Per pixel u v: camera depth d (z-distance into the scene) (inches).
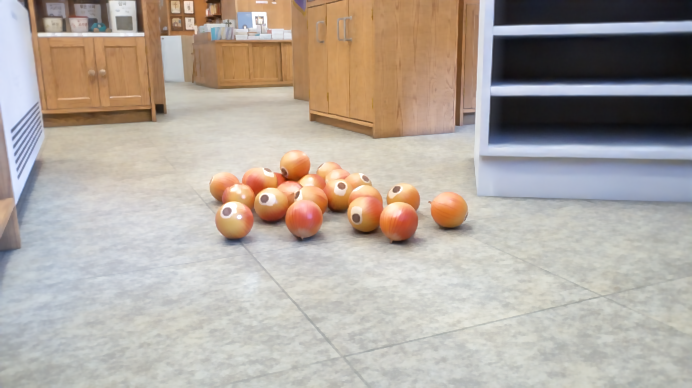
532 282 38.97
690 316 33.64
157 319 34.35
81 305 36.47
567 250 45.13
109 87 135.48
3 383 27.80
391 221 46.50
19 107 59.28
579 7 76.78
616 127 74.79
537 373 27.93
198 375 28.23
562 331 32.08
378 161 83.97
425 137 107.31
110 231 52.00
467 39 119.41
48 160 89.19
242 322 33.78
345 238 48.96
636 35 67.16
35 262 44.35
